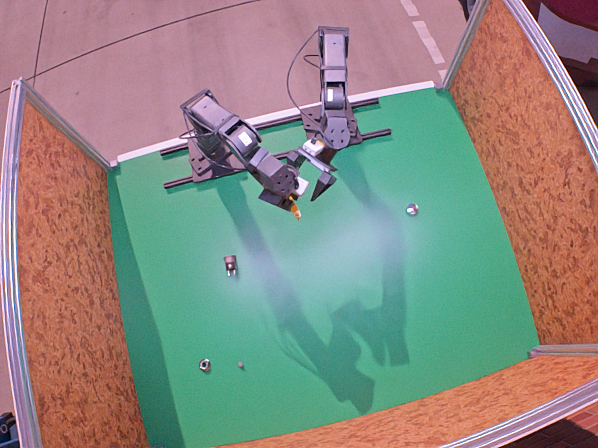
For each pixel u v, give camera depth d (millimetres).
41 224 937
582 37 1858
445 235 1338
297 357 1249
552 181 994
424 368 1219
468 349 1228
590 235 869
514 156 1165
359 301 1290
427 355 1231
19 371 665
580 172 860
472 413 847
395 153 1429
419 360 1228
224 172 1406
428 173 1403
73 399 860
